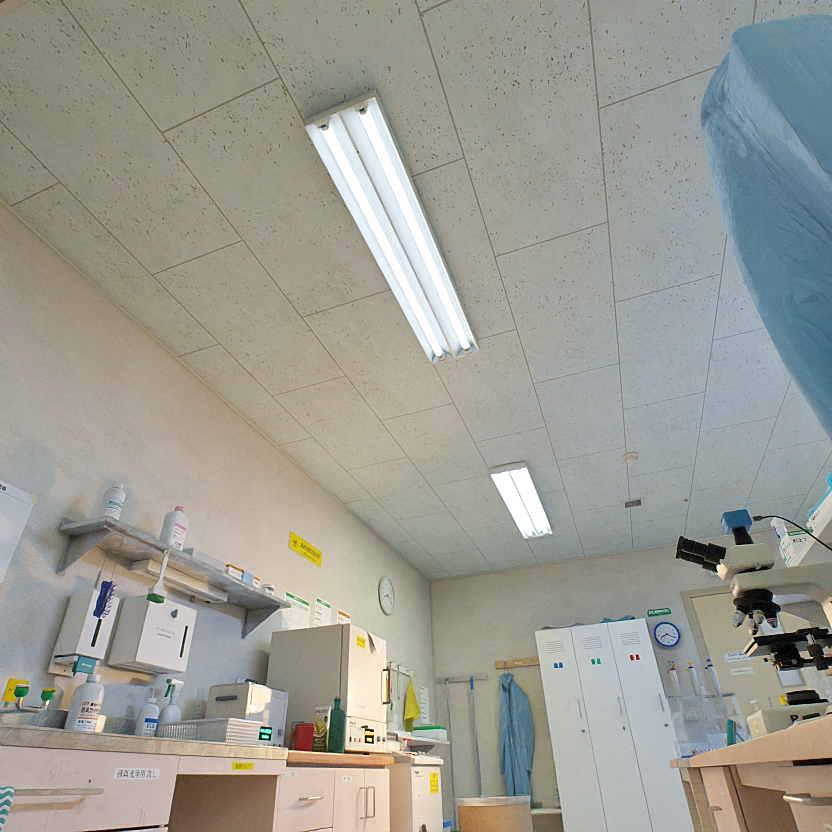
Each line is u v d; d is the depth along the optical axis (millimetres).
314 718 2248
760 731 1061
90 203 1915
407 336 2545
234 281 2237
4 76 1556
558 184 1912
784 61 319
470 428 3222
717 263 2228
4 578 1614
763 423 3273
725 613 4473
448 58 1564
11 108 1632
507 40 1528
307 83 1609
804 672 4067
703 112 424
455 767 4592
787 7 1468
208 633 2391
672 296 2378
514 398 2982
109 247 2074
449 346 2536
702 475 3823
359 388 2867
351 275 2231
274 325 2458
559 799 4120
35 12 1427
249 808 1772
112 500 1885
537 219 2031
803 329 325
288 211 1972
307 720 2400
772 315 343
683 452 3540
